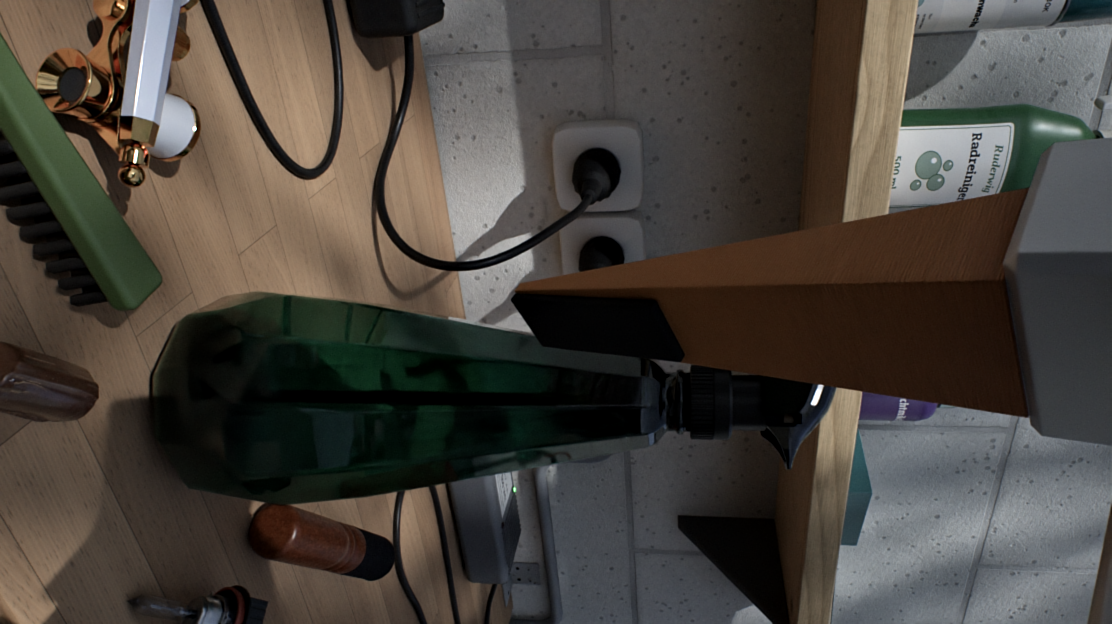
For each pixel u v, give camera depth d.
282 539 0.385
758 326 0.107
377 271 0.559
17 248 0.257
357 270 0.525
